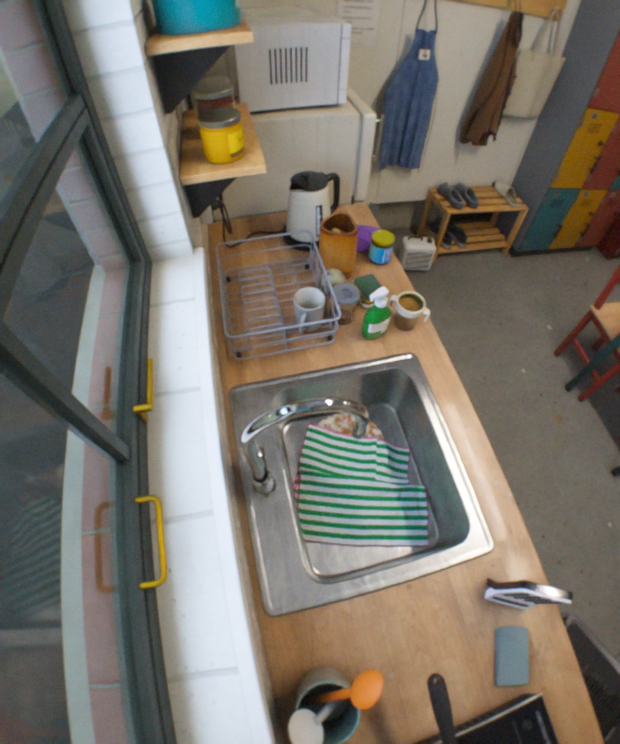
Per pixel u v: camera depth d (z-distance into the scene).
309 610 0.663
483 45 1.596
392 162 2.076
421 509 0.931
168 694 0.394
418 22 1.413
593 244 2.666
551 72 1.690
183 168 0.752
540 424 1.883
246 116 0.915
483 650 0.615
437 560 0.715
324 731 0.493
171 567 0.492
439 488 0.883
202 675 0.414
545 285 2.491
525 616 0.647
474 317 2.289
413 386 0.959
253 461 0.621
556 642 0.613
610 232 2.626
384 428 1.067
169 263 0.838
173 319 0.745
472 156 2.194
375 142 2.001
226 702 0.397
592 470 1.733
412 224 2.750
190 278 0.811
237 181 1.214
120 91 0.521
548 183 2.097
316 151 1.189
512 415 1.913
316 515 0.927
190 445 0.599
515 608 0.657
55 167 0.390
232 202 1.278
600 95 1.571
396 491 0.954
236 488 0.796
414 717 0.551
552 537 1.553
